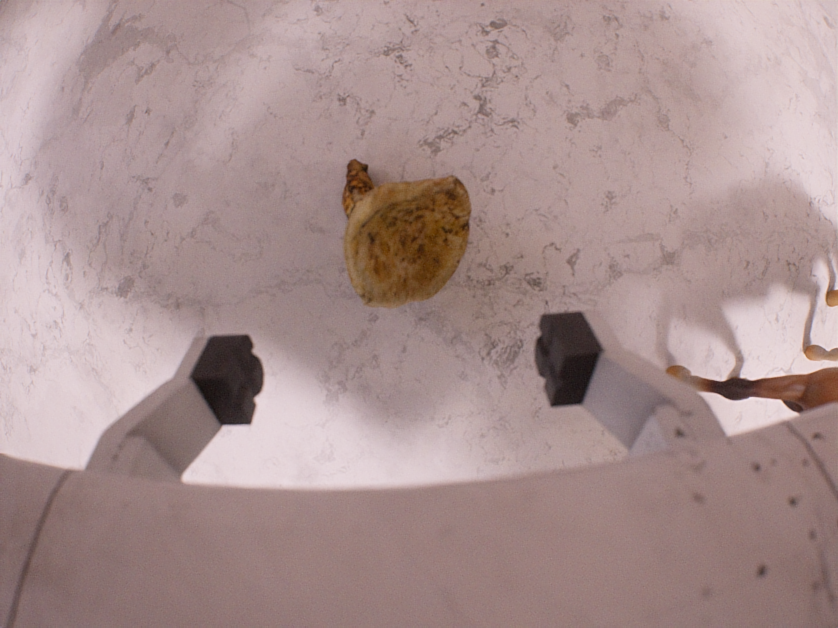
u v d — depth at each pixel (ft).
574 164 0.547
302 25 0.526
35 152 0.557
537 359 0.320
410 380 0.593
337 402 0.601
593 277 0.567
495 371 0.588
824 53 0.479
